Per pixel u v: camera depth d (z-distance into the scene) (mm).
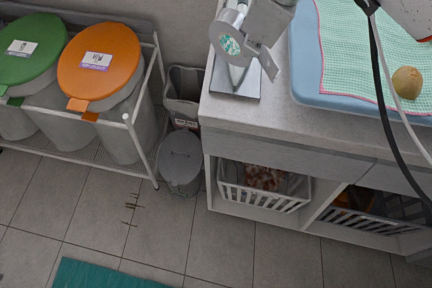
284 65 666
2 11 1160
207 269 1151
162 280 1136
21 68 947
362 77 549
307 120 583
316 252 1171
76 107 858
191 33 1120
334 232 1133
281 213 1180
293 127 575
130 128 915
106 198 1324
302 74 559
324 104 527
